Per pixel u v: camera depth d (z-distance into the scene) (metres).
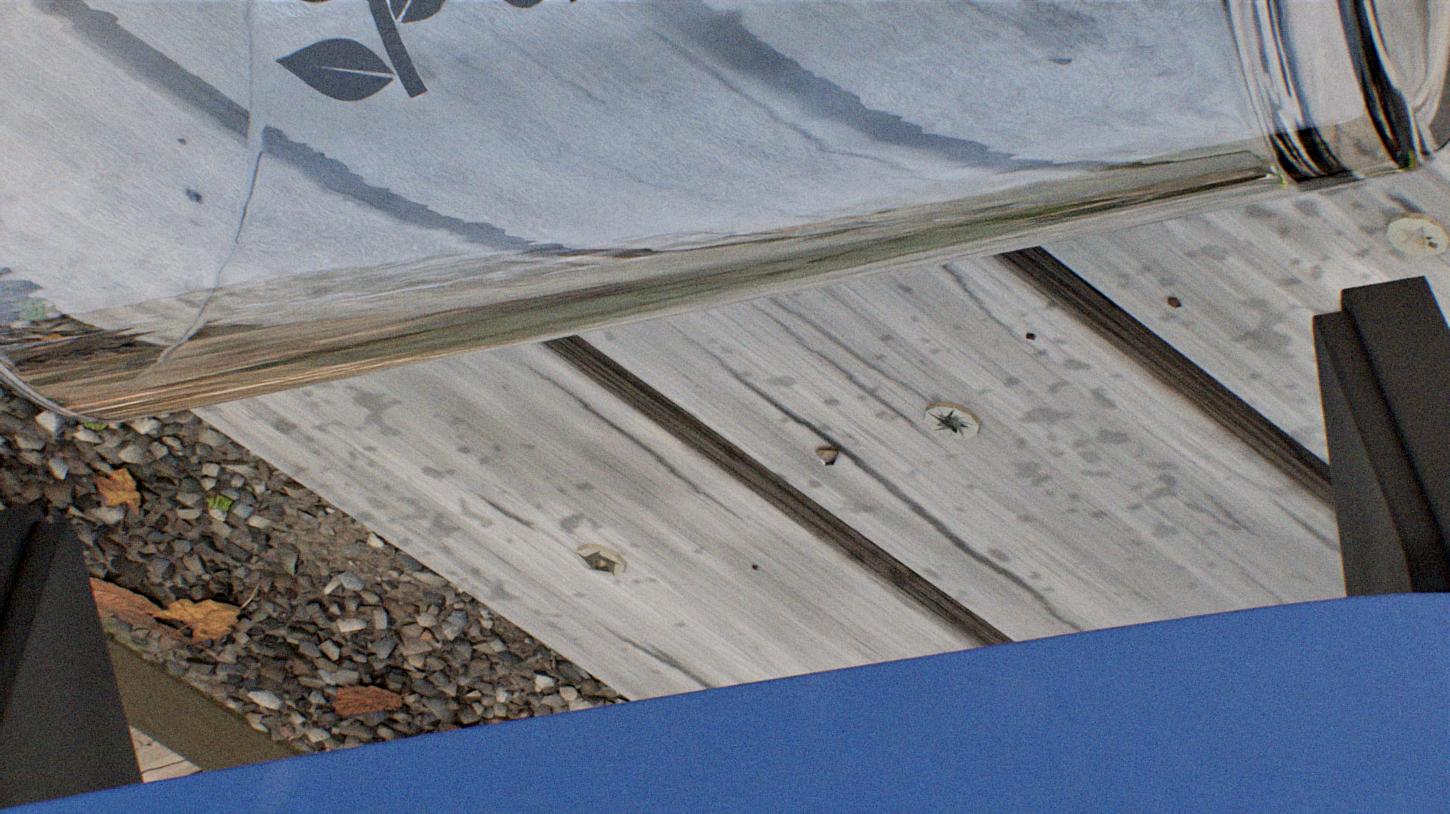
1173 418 0.541
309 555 2.400
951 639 0.608
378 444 0.608
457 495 0.614
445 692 2.500
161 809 0.189
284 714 2.588
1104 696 0.183
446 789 0.186
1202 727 0.179
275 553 2.410
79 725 0.250
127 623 2.536
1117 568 0.577
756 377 0.563
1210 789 0.174
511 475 0.605
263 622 2.490
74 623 0.254
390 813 0.184
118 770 0.259
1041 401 0.547
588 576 0.623
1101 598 0.585
